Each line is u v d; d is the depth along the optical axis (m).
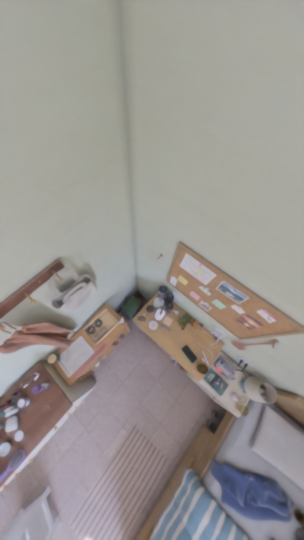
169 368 2.093
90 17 0.394
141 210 0.967
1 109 0.379
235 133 0.438
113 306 2.012
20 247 0.626
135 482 1.679
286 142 0.387
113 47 0.462
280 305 0.740
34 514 1.410
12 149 0.436
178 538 1.170
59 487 1.669
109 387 2.012
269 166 0.437
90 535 1.539
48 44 0.372
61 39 0.381
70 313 1.273
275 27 0.299
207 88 0.416
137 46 0.454
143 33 0.427
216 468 1.305
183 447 1.789
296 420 1.479
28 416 1.207
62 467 1.728
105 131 0.593
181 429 1.850
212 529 1.162
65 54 0.401
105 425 1.866
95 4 0.387
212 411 1.901
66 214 0.688
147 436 1.827
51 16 0.351
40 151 0.485
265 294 0.756
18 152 0.449
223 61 0.368
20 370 1.241
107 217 0.895
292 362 0.979
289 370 1.063
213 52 0.369
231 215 0.605
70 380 1.419
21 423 1.191
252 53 0.335
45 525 1.454
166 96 0.488
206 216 0.683
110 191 0.793
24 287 0.742
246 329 1.057
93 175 0.668
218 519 1.188
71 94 0.457
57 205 0.632
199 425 1.864
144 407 1.932
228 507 1.249
